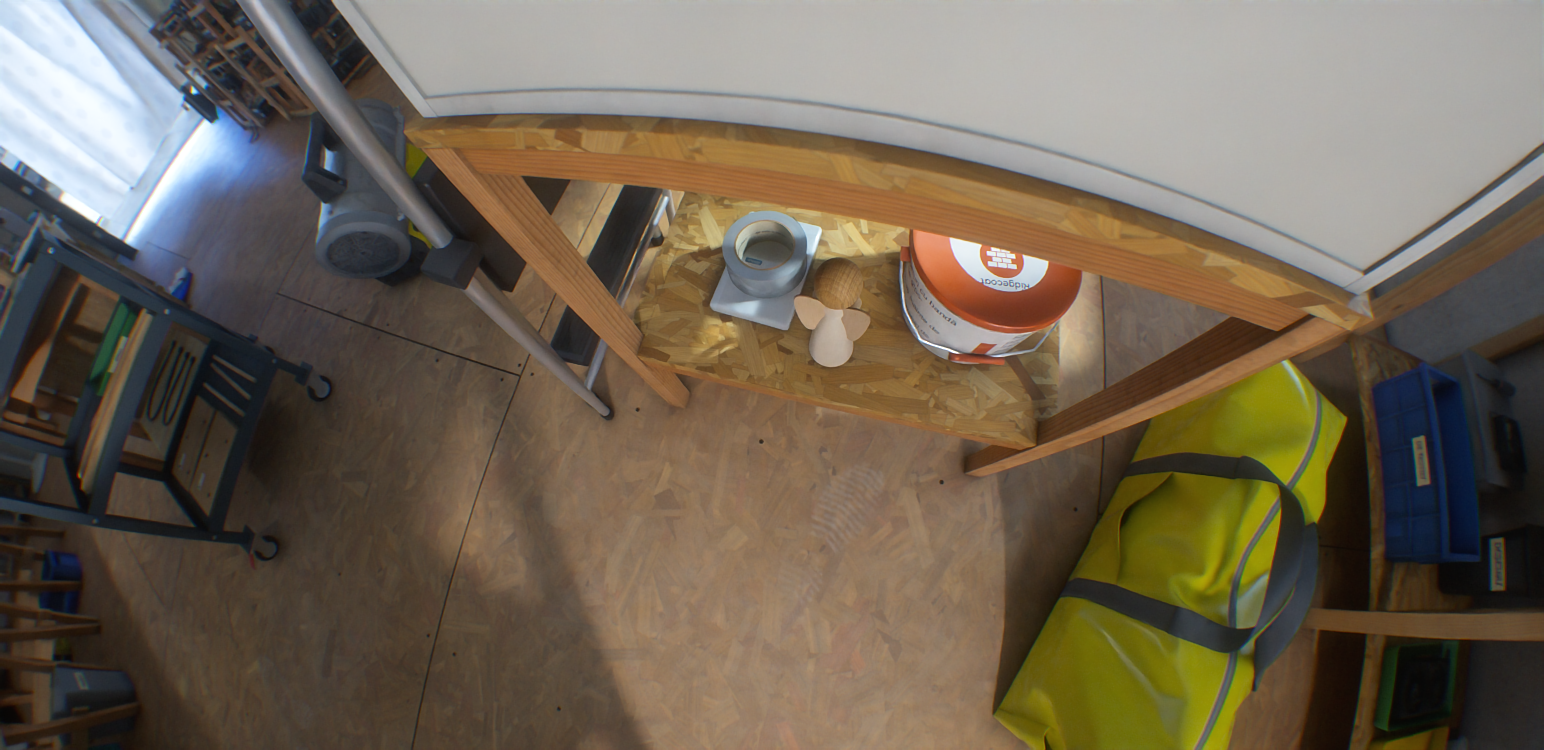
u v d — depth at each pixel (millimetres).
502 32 183
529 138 238
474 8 169
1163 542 530
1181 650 411
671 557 810
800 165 213
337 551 846
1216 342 256
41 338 406
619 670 737
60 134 1012
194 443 754
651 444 892
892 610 744
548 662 747
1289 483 454
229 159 1676
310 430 972
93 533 894
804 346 618
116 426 445
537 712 709
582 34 180
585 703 715
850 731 669
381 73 1628
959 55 149
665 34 174
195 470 728
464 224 372
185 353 919
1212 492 503
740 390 917
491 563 824
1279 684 548
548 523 848
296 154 1502
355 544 851
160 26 1433
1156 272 202
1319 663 537
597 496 862
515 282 502
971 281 468
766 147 208
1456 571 340
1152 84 127
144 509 922
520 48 192
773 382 604
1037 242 217
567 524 846
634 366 691
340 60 1513
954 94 167
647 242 860
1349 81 80
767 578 784
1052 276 462
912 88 171
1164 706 389
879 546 788
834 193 232
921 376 589
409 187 298
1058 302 450
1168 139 143
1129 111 141
